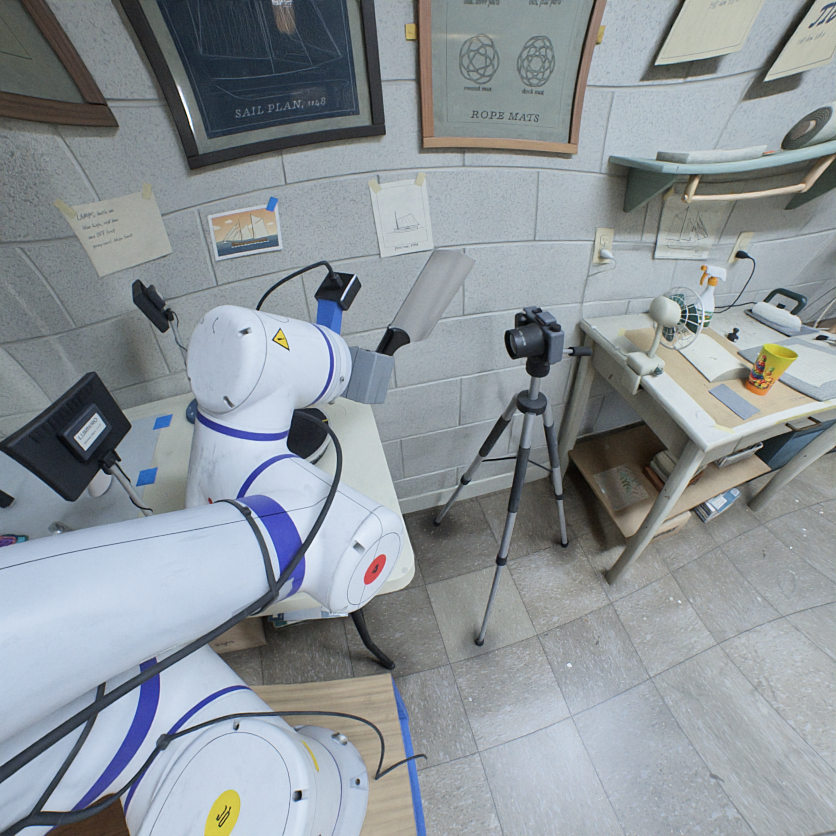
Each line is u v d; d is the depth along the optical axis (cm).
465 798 82.1
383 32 59.0
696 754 85.6
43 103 54.5
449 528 151.9
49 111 55.0
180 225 73.0
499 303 107.8
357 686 60.8
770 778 83.7
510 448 149.9
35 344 78.1
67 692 14.2
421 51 60.8
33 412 89.0
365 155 74.4
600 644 111.0
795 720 90.8
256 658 114.0
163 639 17.8
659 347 103.5
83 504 70.5
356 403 91.3
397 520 32.6
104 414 42.8
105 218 66.6
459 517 155.4
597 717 93.5
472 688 105.6
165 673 35.7
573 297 111.9
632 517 123.5
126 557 17.3
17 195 61.3
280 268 86.9
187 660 40.1
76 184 62.0
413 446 136.0
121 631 15.6
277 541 26.1
